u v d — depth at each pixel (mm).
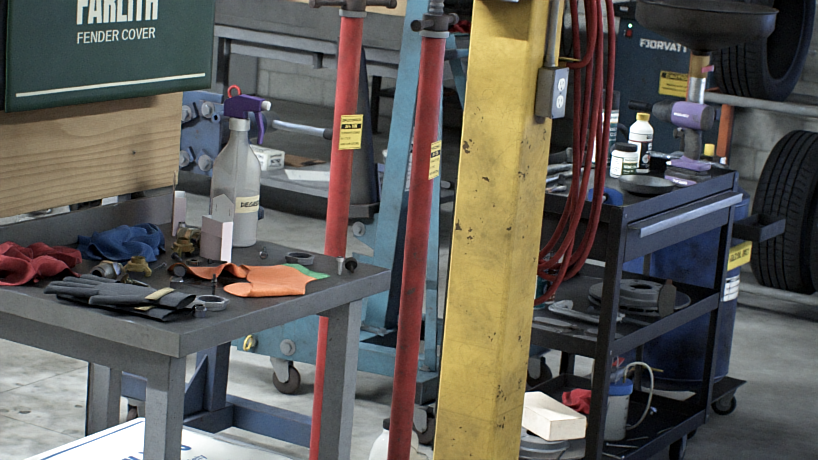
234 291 3104
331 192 3981
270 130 4789
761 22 5224
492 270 4162
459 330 4230
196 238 3381
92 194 3410
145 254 3255
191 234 3391
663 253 5339
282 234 7711
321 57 7696
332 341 3375
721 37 5197
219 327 2921
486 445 4237
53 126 3281
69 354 3003
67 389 5410
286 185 7794
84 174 3379
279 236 7668
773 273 6769
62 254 3129
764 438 5497
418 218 3703
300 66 11421
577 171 4254
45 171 3284
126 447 3417
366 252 7507
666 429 5055
